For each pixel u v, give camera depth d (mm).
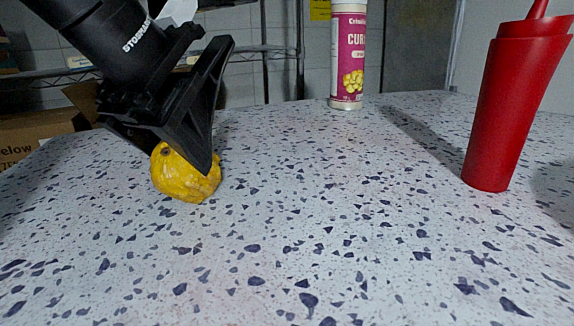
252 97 1295
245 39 1177
